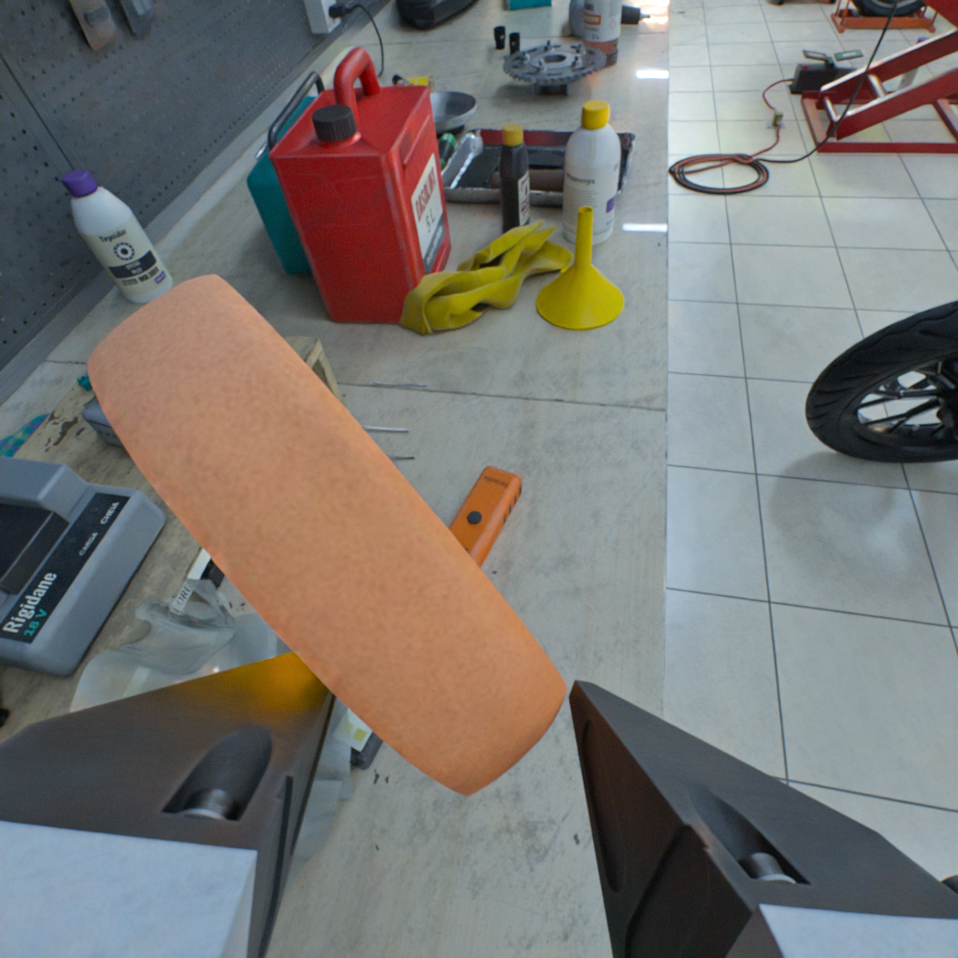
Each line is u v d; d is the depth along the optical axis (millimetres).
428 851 384
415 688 78
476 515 508
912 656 1260
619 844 87
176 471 74
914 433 1486
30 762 57
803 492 1545
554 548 517
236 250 890
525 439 599
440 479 577
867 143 2587
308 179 590
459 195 898
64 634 347
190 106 960
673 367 1881
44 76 712
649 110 1065
